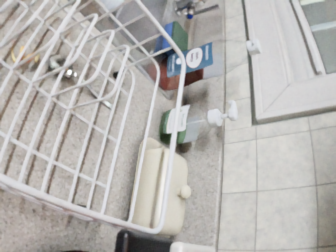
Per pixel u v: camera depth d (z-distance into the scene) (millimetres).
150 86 509
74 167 324
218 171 487
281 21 704
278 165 439
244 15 706
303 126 446
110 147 388
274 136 470
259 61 569
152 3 666
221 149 510
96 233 332
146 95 492
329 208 351
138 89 473
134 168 428
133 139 438
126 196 399
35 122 283
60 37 307
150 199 391
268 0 669
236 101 561
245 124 520
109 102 402
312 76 568
